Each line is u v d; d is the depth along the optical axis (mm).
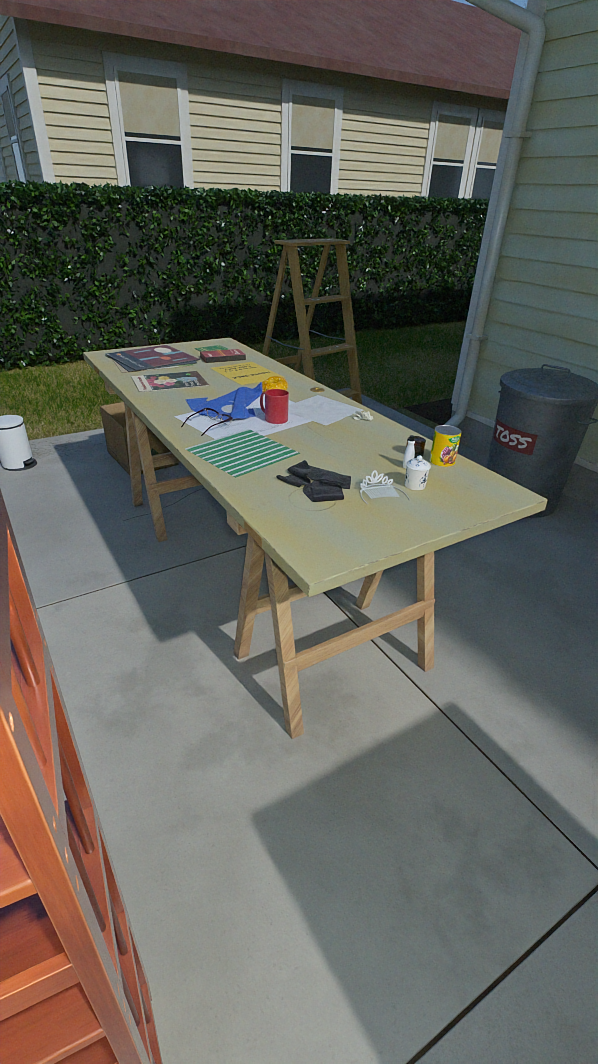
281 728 1679
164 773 1537
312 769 1564
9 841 402
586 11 2393
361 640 1694
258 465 1543
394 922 1242
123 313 4982
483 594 2282
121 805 1454
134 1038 593
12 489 2912
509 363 3187
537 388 2518
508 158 2776
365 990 1135
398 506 1371
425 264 6532
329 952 1189
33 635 556
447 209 6268
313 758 1594
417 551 1228
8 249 4322
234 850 1365
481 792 1521
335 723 1702
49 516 2691
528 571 2434
